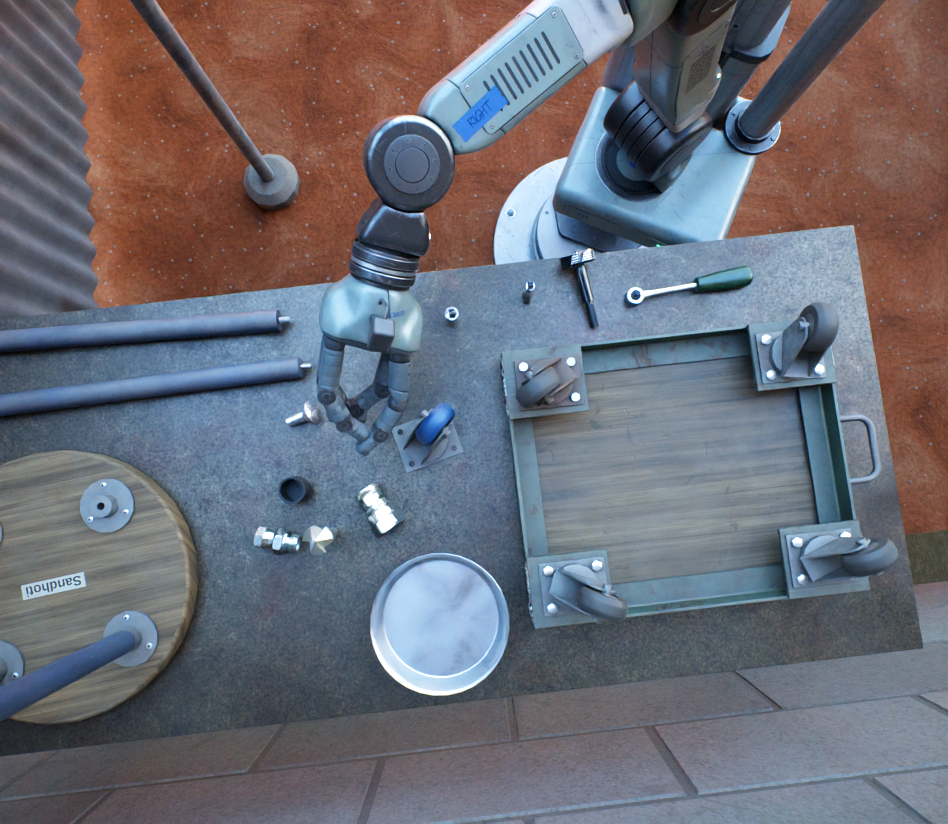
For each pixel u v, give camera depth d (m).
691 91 0.727
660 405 0.709
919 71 1.646
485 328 0.731
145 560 0.684
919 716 0.859
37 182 1.361
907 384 1.581
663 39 0.604
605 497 0.701
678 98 0.721
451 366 0.728
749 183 1.621
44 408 0.702
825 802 0.686
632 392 0.711
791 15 1.657
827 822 0.651
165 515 0.688
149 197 1.614
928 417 1.574
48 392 0.699
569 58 0.481
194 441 0.720
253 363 0.707
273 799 0.832
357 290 0.532
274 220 1.610
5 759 1.071
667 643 0.703
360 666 0.701
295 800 0.823
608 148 1.009
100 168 1.620
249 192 1.571
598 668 0.701
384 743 0.966
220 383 0.703
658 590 0.690
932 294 1.599
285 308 0.733
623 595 0.690
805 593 0.659
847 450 0.721
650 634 0.704
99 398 0.700
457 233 1.609
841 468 0.682
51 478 0.691
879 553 0.587
